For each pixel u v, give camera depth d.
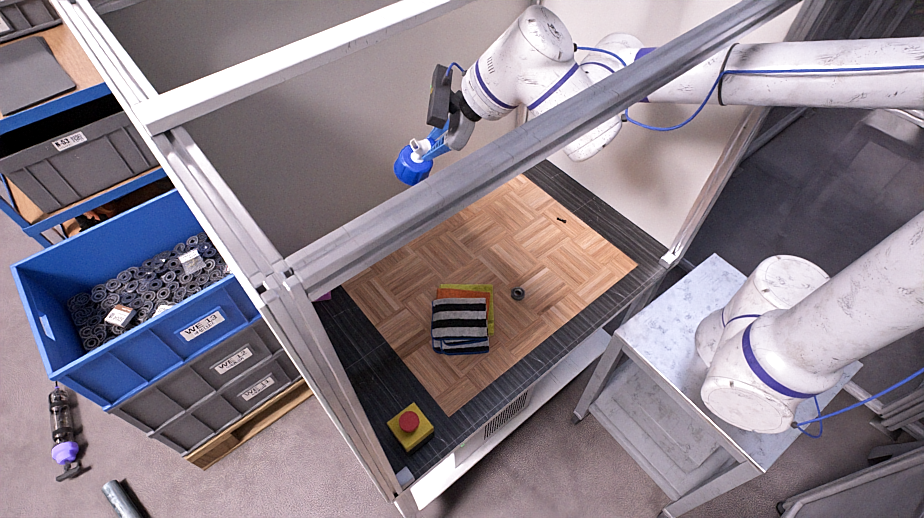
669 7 0.965
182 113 0.475
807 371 0.814
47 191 1.616
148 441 1.769
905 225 0.635
